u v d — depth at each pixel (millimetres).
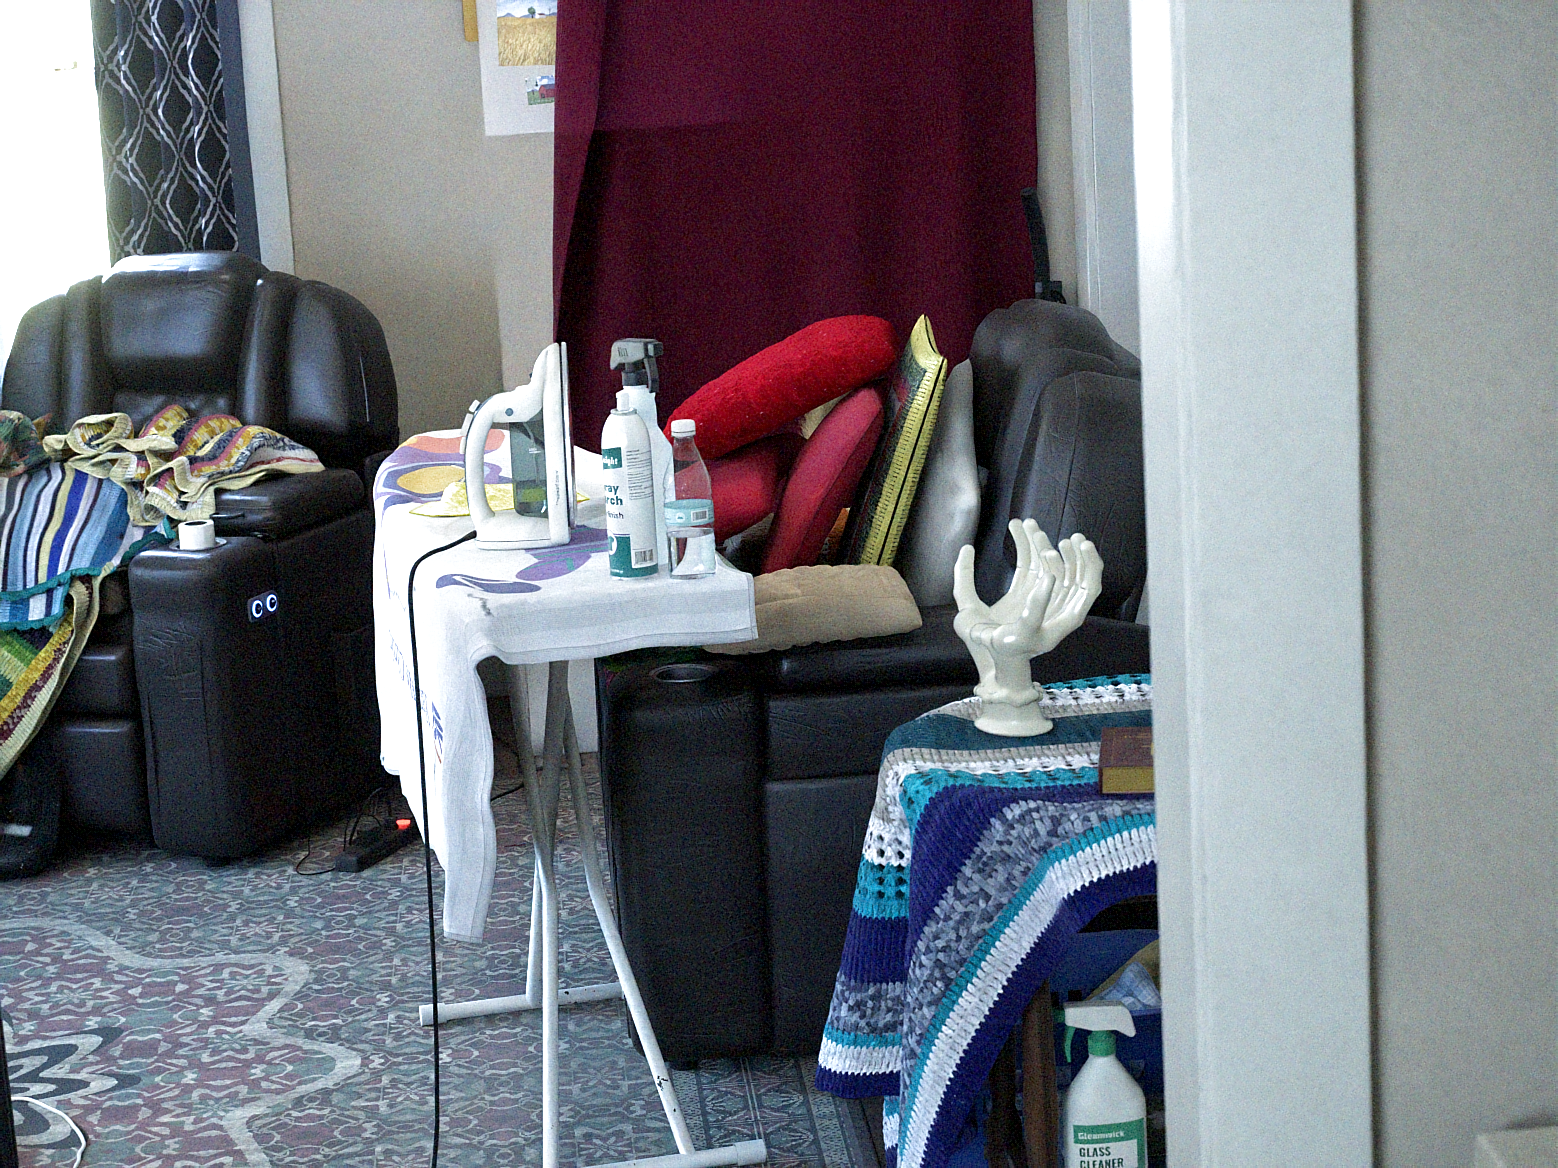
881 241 6706
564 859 6133
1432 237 2308
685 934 4868
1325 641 2343
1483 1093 2449
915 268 6729
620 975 4715
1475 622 2370
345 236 7195
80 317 6760
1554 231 2314
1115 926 4923
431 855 6207
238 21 7015
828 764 4838
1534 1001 2437
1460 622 2370
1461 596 2365
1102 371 4983
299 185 7164
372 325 6655
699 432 5119
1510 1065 2446
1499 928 2422
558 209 6591
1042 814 3629
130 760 6169
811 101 6639
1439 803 2398
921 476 5122
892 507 5016
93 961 5695
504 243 6680
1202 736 2352
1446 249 2311
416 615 4497
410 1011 5348
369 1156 4743
